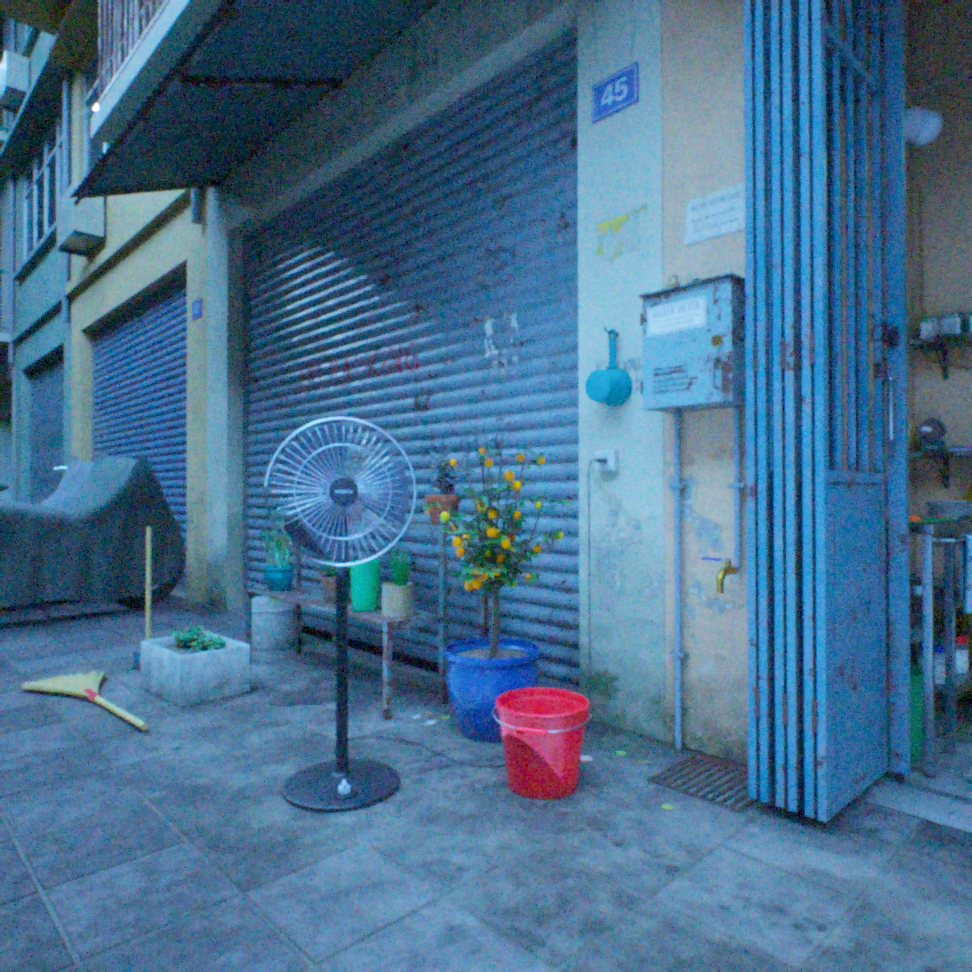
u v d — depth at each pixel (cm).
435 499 281.2
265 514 468.3
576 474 271.6
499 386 304.0
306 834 166.1
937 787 191.6
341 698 192.0
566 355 276.8
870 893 141.1
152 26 376.4
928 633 198.3
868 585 186.1
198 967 119.7
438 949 124.1
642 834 165.7
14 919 133.2
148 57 370.5
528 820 172.6
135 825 171.0
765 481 175.3
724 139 213.6
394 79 341.1
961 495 288.8
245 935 128.4
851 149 181.3
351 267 393.3
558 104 280.0
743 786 191.6
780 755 172.0
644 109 234.9
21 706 266.8
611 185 244.8
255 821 172.7
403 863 153.0
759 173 176.8
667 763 209.4
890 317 194.7
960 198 289.7
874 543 189.7
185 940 126.9
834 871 149.4
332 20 302.4
